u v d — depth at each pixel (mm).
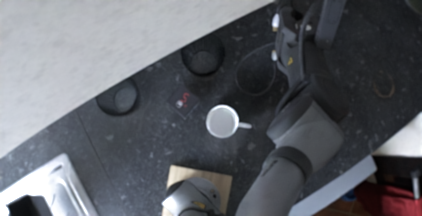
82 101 179
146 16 124
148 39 148
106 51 135
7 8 68
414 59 711
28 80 115
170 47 175
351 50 713
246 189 688
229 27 720
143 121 703
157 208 686
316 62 423
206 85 708
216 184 679
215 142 697
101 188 691
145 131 701
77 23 100
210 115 696
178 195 544
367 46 714
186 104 654
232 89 707
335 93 373
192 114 703
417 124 823
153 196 688
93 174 693
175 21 144
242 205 239
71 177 689
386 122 697
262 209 226
